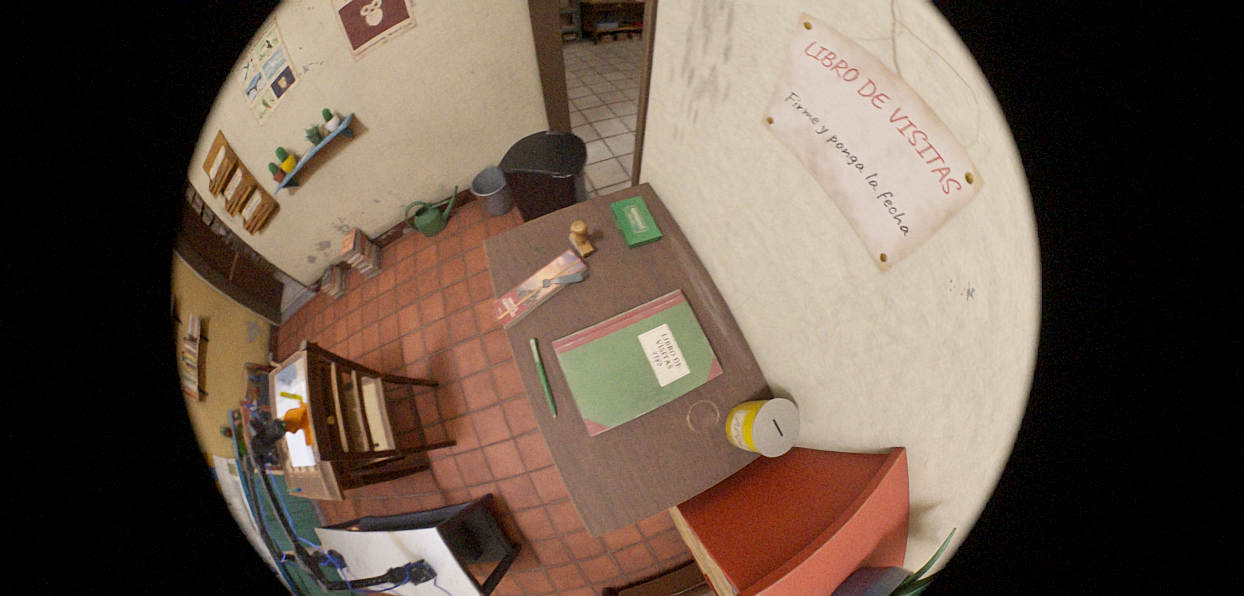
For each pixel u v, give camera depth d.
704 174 0.405
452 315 1.486
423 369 1.353
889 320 0.170
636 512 0.353
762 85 0.212
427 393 1.299
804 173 0.225
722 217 0.411
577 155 1.146
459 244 1.681
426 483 1.081
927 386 0.118
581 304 0.497
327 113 0.620
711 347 0.463
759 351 0.437
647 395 0.413
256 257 1.325
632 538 1.009
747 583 0.131
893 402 0.167
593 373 0.428
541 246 0.546
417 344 1.411
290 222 0.928
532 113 1.427
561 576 0.896
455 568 0.513
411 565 0.426
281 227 0.883
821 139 0.182
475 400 1.298
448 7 0.605
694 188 0.452
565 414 0.422
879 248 0.165
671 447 0.398
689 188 0.467
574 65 2.806
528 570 0.903
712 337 0.470
